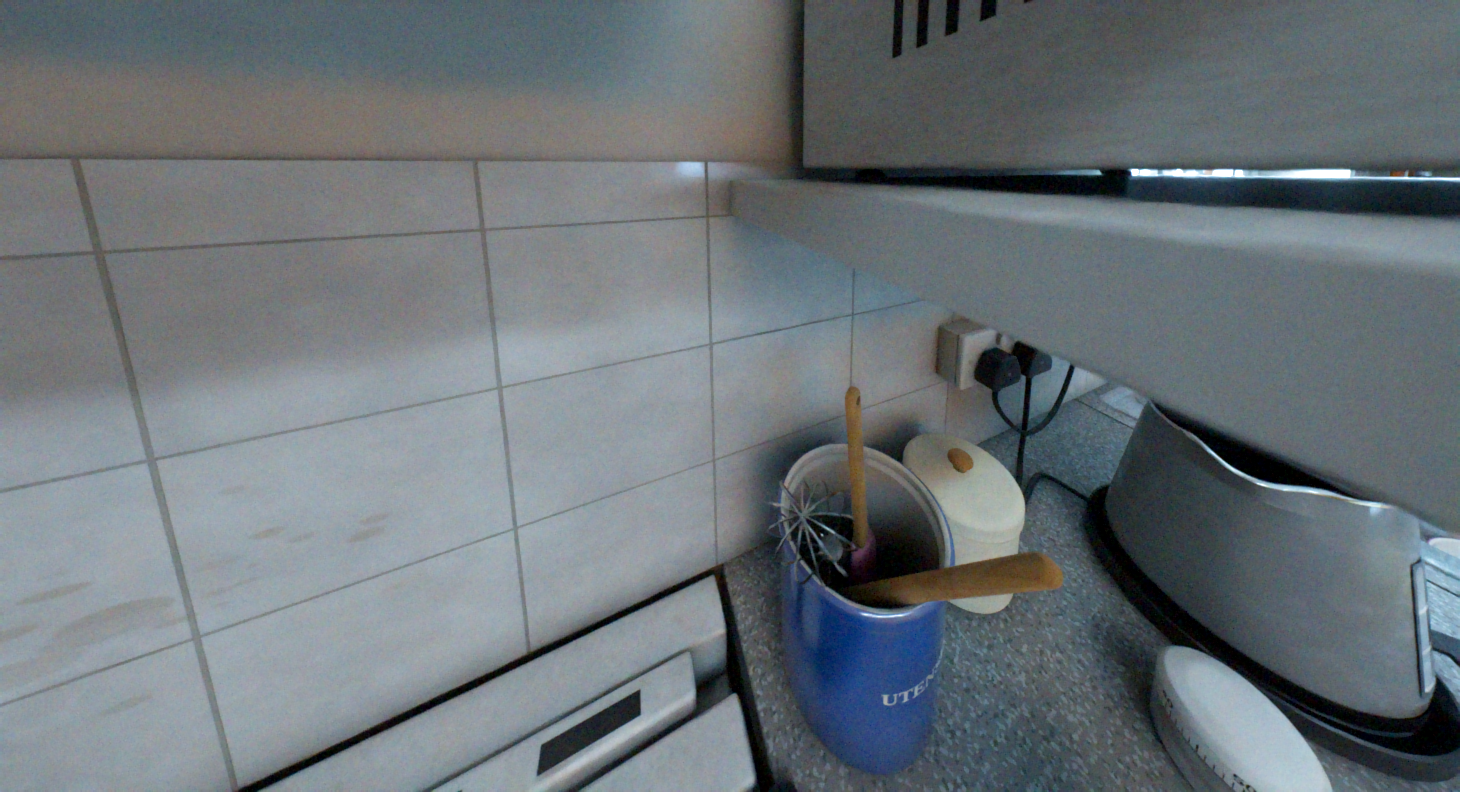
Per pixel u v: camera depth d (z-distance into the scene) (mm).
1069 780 205
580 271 244
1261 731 195
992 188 158
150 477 176
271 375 189
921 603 196
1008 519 275
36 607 166
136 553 177
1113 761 212
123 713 181
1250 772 184
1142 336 56
